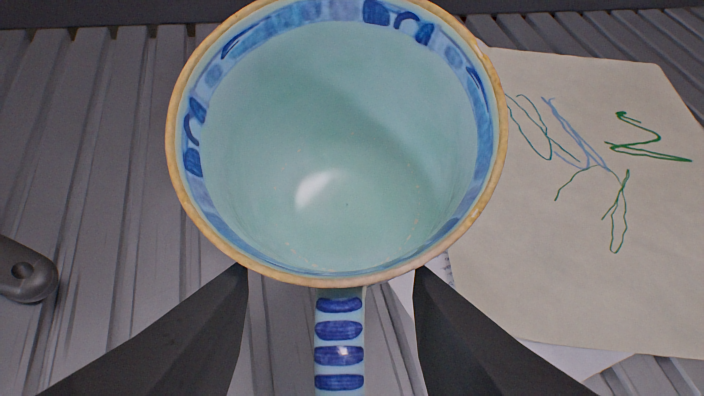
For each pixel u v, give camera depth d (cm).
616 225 32.0
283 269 10.8
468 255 29.2
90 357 23.8
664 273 29.6
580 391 7.7
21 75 39.1
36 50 41.6
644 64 46.7
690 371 25.4
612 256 30.2
